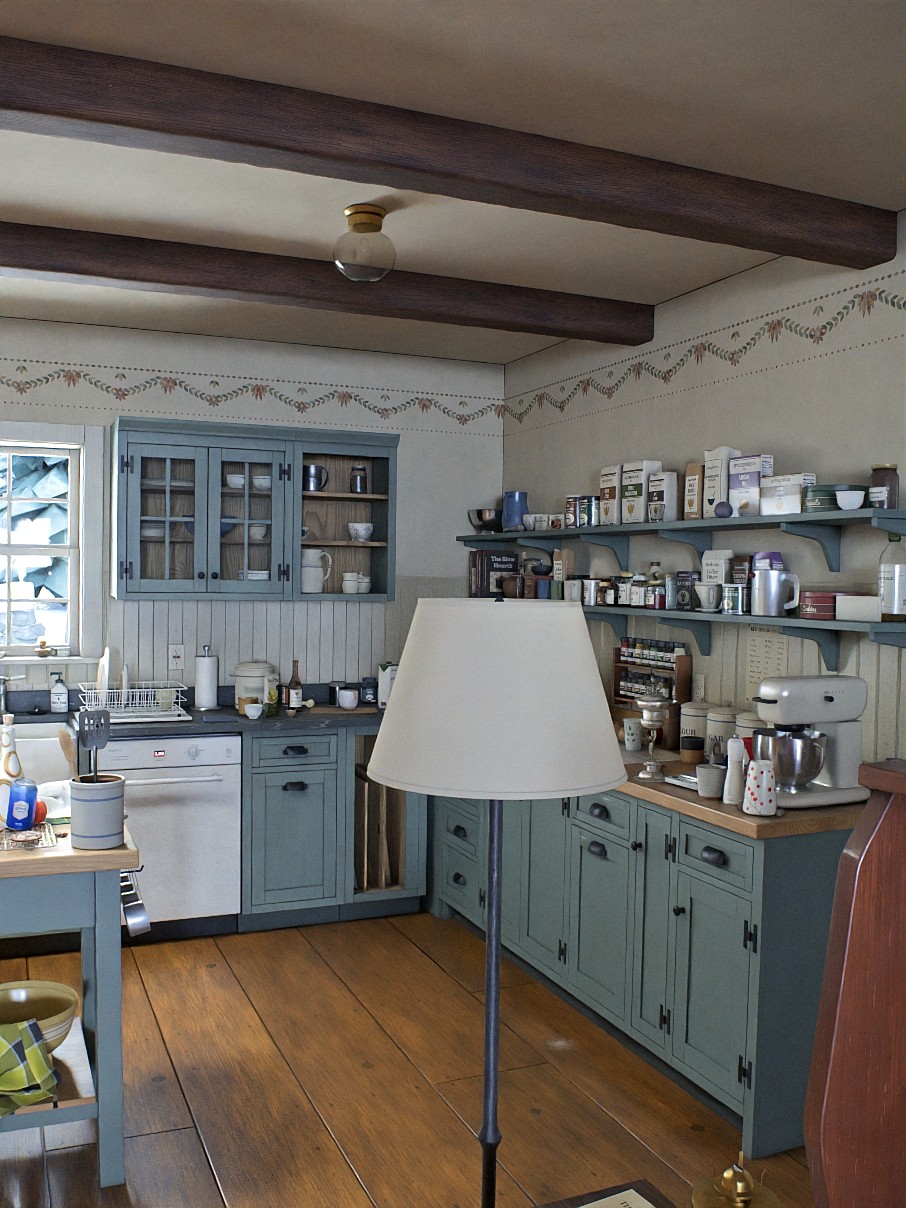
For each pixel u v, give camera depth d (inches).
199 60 87.48
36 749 159.60
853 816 110.97
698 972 117.26
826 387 131.62
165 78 88.10
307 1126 114.25
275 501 184.91
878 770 35.92
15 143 104.71
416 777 58.78
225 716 177.93
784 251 119.55
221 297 144.28
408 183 101.11
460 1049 134.08
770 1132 108.93
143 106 87.51
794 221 114.76
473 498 213.71
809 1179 104.38
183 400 190.53
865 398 125.61
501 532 207.13
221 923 175.80
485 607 59.65
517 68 88.43
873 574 124.58
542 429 200.58
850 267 124.97
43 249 130.70
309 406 199.70
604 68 88.10
